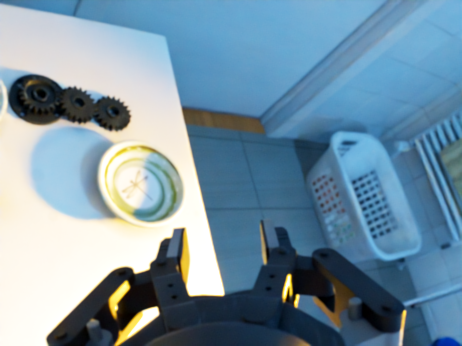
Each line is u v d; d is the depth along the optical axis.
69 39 0.500
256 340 0.112
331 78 1.668
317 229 1.876
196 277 0.455
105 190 0.422
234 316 0.164
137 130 0.498
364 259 1.751
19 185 0.393
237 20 1.375
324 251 0.199
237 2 1.302
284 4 1.355
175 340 0.114
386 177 1.968
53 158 0.424
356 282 0.174
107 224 0.426
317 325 0.153
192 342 0.111
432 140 1.941
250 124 1.937
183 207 0.486
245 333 0.114
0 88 0.398
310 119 1.922
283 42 1.532
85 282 0.388
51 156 0.424
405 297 2.010
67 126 0.449
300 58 1.642
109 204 0.411
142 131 0.501
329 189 2.003
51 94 0.444
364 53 1.542
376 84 1.774
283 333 0.119
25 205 0.388
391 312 0.153
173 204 0.461
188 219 0.482
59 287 0.373
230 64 1.578
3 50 0.443
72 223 0.406
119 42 0.542
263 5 1.339
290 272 0.184
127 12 1.230
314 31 1.512
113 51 0.530
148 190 0.460
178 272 0.197
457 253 1.906
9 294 0.346
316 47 1.601
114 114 0.490
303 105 1.787
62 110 0.444
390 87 1.822
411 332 1.925
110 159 0.442
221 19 1.354
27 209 0.387
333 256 0.196
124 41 0.548
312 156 2.081
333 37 1.567
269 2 1.332
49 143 0.429
